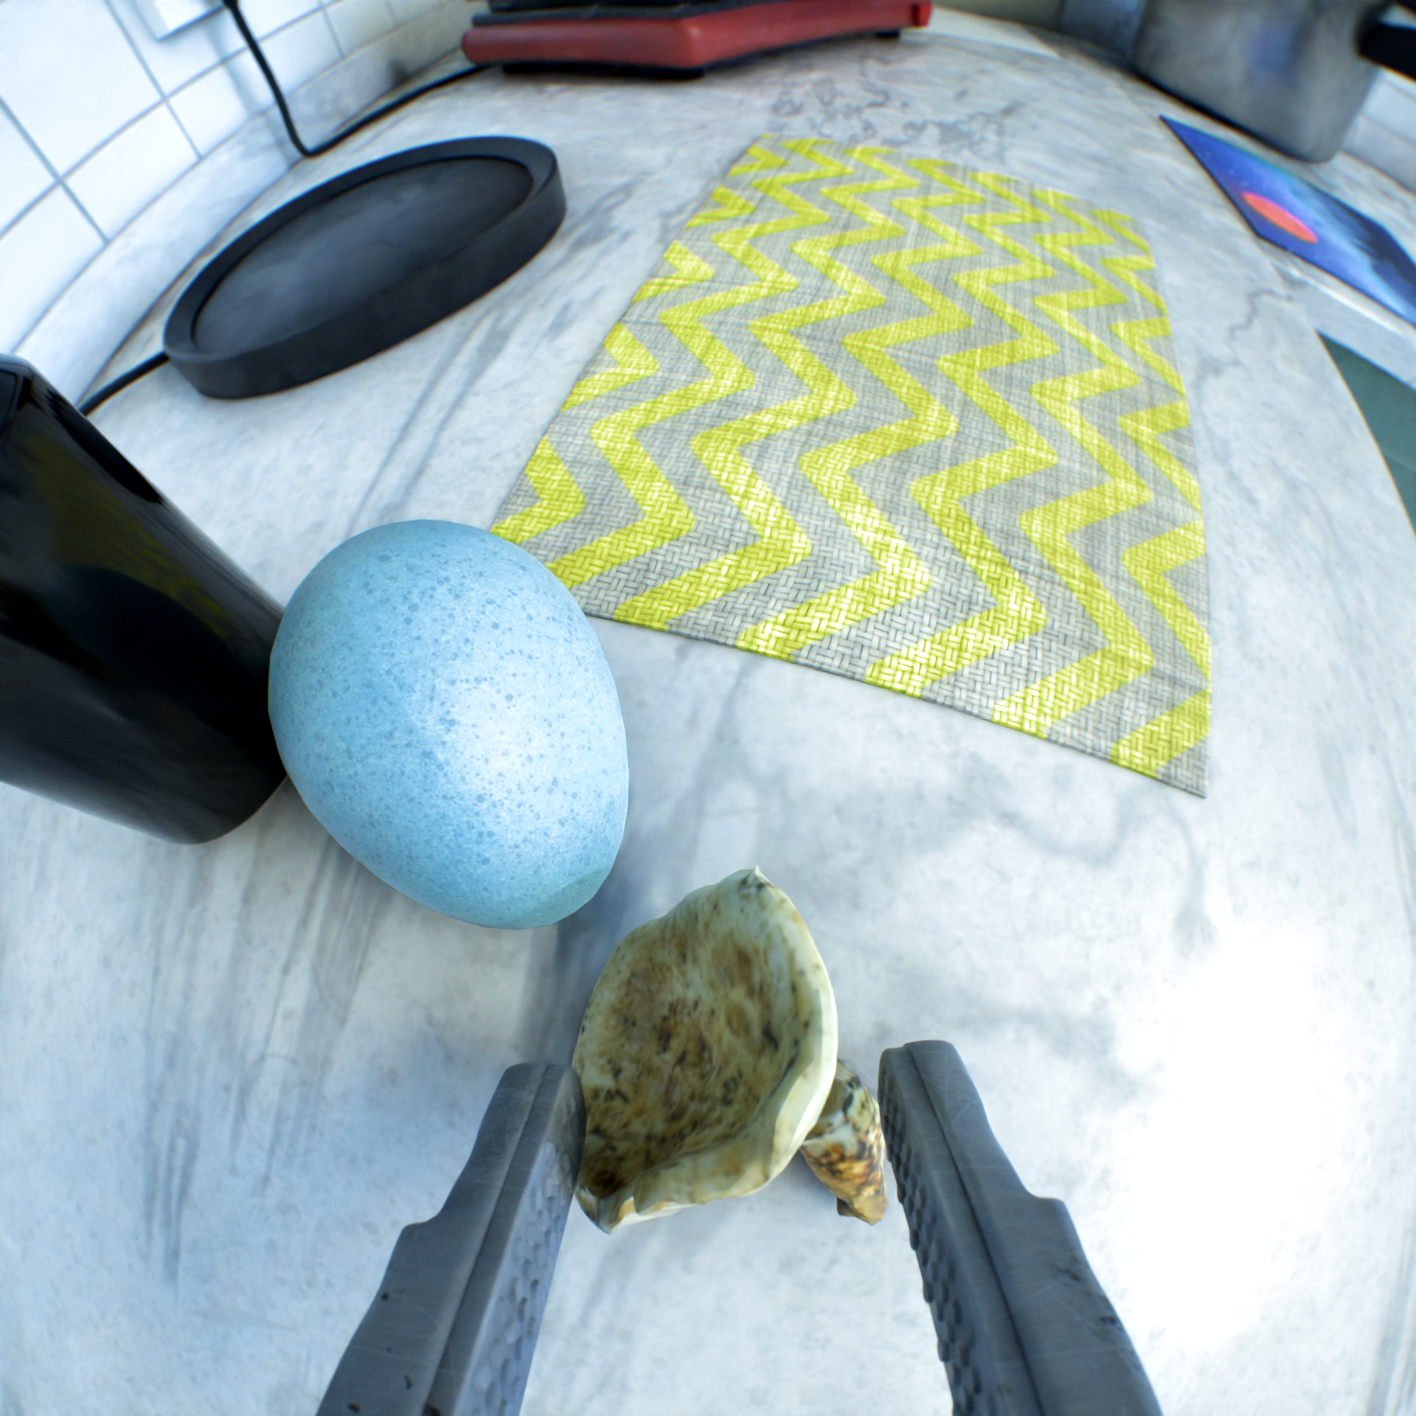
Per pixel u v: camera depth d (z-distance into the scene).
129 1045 0.135
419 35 0.266
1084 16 0.249
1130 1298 0.106
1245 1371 0.097
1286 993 0.115
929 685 0.134
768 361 0.158
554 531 0.150
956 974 0.123
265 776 0.130
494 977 0.131
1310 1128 0.108
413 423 0.167
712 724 0.138
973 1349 0.052
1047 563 0.138
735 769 0.135
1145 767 0.127
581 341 0.168
